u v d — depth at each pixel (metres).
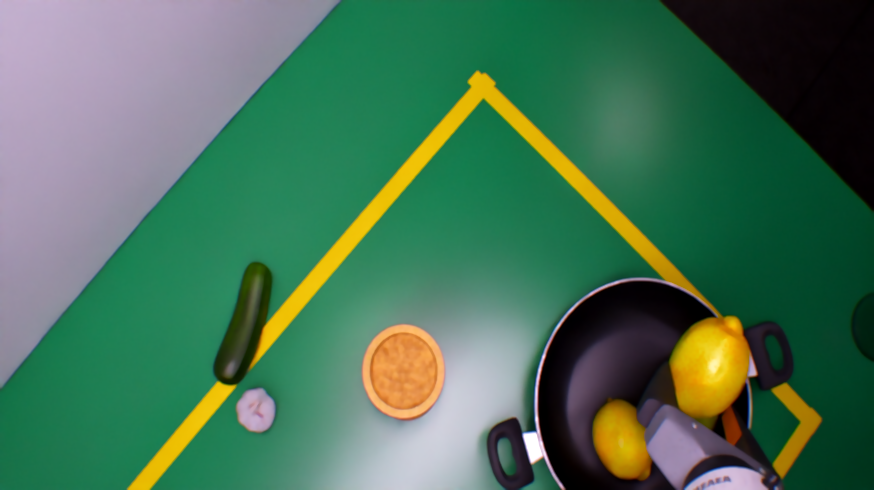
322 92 1.055
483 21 1.080
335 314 0.993
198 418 0.964
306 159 1.036
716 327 0.696
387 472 0.954
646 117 1.053
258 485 0.948
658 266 1.010
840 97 1.821
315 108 1.051
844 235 1.022
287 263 1.006
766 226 1.023
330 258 1.008
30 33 0.617
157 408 0.966
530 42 1.074
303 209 1.021
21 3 0.586
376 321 0.992
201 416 0.964
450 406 0.971
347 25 1.077
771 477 0.491
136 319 0.989
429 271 1.006
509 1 1.087
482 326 0.992
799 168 1.041
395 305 0.997
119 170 0.885
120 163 0.877
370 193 1.027
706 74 1.068
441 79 1.061
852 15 1.869
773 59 1.838
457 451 0.960
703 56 1.074
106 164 0.853
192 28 0.823
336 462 0.955
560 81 1.062
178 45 0.821
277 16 0.963
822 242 1.020
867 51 1.849
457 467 0.956
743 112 1.057
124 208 0.953
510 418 0.894
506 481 0.866
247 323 0.946
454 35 1.075
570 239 1.017
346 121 1.047
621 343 0.987
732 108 1.058
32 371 0.972
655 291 0.955
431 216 1.021
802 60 1.839
